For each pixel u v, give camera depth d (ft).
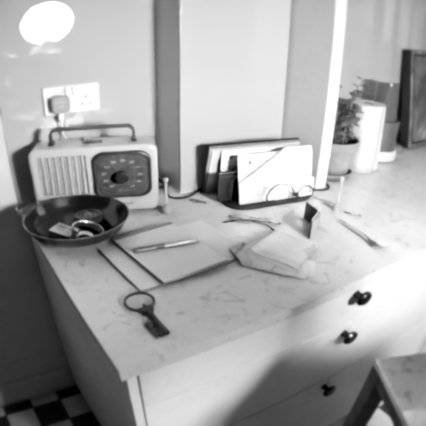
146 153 3.396
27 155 3.590
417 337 4.445
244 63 3.702
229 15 3.382
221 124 3.912
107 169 3.428
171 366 2.383
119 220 3.324
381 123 4.366
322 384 3.662
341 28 3.375
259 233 3.397
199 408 2.791
